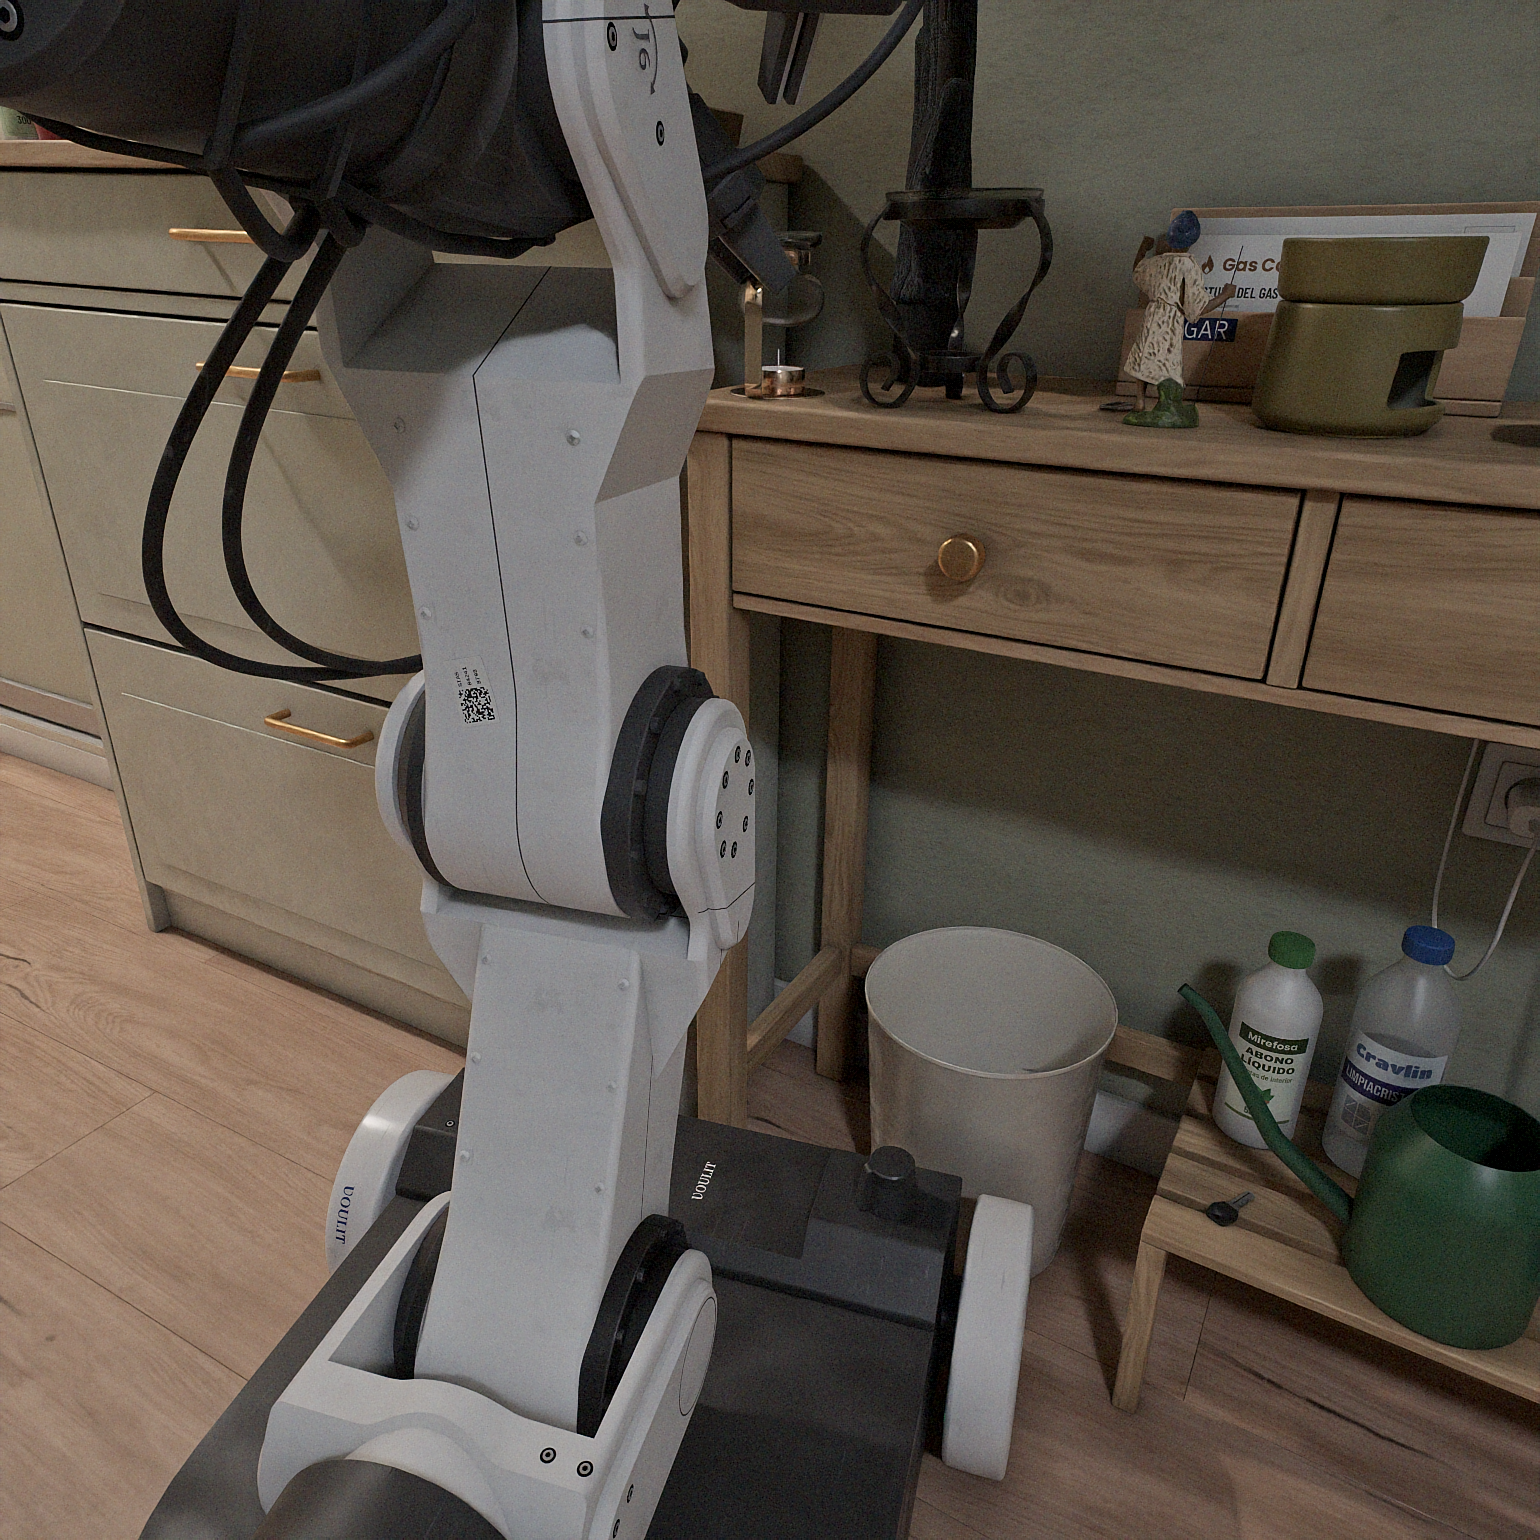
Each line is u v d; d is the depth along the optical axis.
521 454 0.523
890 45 0.553
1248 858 1.078
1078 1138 1.055
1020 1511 0.918
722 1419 0.798
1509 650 0.648
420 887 1.305
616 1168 0.669
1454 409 0.773
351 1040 1.429
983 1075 0.974
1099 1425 0.984
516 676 0.575
